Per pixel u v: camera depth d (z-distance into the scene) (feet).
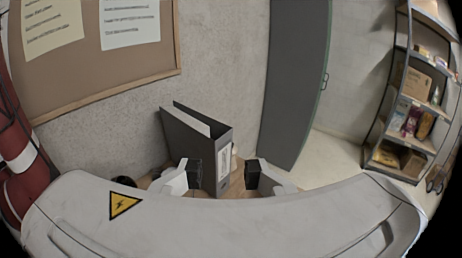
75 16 0.891
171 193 0.231
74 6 0.844
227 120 3.285
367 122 4.512
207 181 1.636
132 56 1.483
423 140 1.661
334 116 5.694
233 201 0.189
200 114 1.673
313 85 3.292
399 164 2.669
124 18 1.279
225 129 1.493
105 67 1.289
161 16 1.583
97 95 1.270
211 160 1.396
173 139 1.856
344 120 5.360
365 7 3.352
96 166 1.404
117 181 1.468
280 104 4.103
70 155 1.126
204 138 1.344
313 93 3.345
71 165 1.133
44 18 0.637
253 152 5.169
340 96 5.298
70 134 1.122
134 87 1.635
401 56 2.733
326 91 5.728
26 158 0.309
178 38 1.824
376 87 3.961
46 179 0.425
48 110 0.873
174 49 1.855
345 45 4.564
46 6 0.606
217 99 2.834
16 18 0.352
